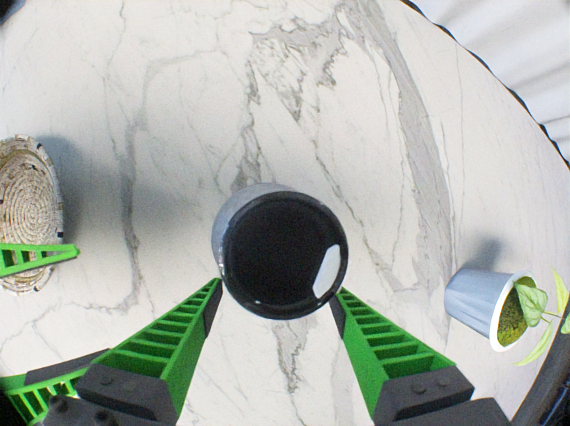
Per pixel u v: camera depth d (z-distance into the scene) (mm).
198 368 298
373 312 110
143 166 291
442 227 377
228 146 313
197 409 294
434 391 56
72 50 263
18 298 238
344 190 343
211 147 309
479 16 323
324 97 340
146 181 292
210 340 303
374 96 356
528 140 444
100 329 271
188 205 302
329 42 344
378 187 353
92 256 273
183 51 301
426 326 370
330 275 99
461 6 326
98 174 278
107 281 277
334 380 336
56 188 213
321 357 333
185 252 300
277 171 325
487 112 411
